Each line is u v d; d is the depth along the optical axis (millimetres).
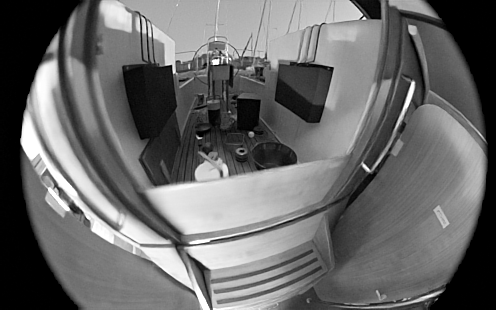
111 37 124
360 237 533
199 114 1638
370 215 492
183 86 1336
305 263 525
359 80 400
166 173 645
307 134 858
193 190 273
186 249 385
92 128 98
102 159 123
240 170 874
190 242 394
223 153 1004
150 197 247
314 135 791
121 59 230
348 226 640
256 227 480
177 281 508
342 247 662
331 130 645
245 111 1188
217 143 1108
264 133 1301
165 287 362
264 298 379
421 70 184
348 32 328
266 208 433
